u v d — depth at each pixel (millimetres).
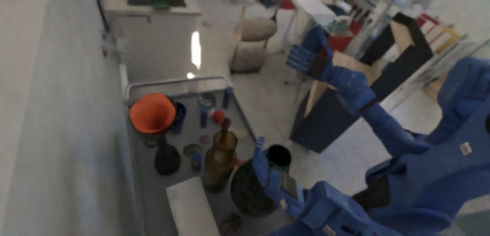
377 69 1550
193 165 721
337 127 1614
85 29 777
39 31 423
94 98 691
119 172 792
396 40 1201
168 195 650
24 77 338
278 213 736
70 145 444
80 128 518
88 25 836
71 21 637
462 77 519
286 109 2353
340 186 1898
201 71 2387
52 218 327
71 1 684
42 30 437
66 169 404
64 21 578
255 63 2562
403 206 564
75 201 411
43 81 394
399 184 642
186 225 612
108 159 691
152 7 1313
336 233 370
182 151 789
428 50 1065
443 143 511
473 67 495
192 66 1790
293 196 368
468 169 428
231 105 1000
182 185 679
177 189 668
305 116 1681
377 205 663
